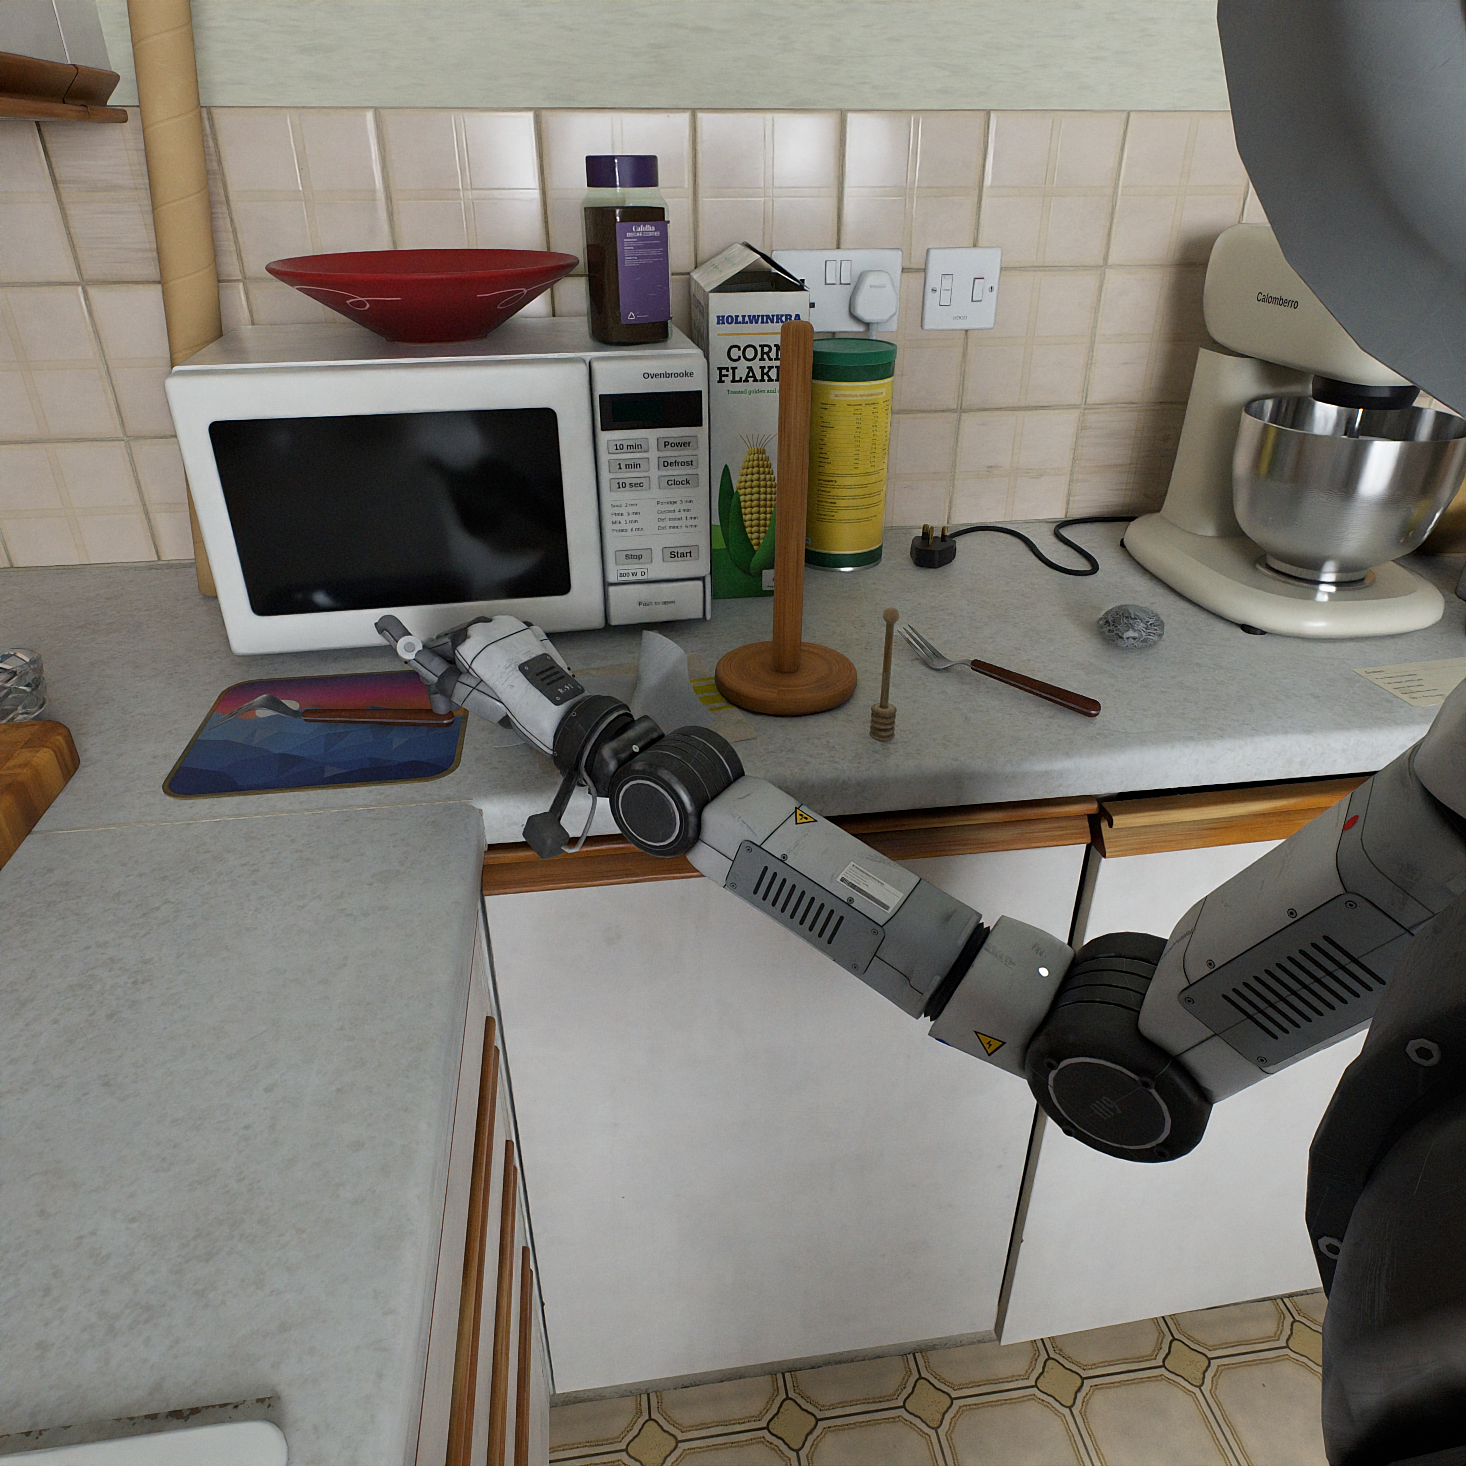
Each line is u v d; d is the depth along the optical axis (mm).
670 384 908
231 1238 452
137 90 1003
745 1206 1038
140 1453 370
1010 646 999
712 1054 933
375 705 889
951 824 843
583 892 830
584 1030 898
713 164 1097
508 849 798
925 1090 996
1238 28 133
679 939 866
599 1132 960
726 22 1046
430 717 845
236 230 1064
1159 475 1337
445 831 726
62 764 773
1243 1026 504
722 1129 981
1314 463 948
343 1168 483
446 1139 523
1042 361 1246
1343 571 1022
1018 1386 1283
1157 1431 1238
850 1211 1065
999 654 983
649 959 872
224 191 1047
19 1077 532
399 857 699
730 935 872
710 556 1094
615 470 932
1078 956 627
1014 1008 591
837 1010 930
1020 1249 1109
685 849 679
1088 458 1312
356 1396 394
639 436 923
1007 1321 1169
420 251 1066
